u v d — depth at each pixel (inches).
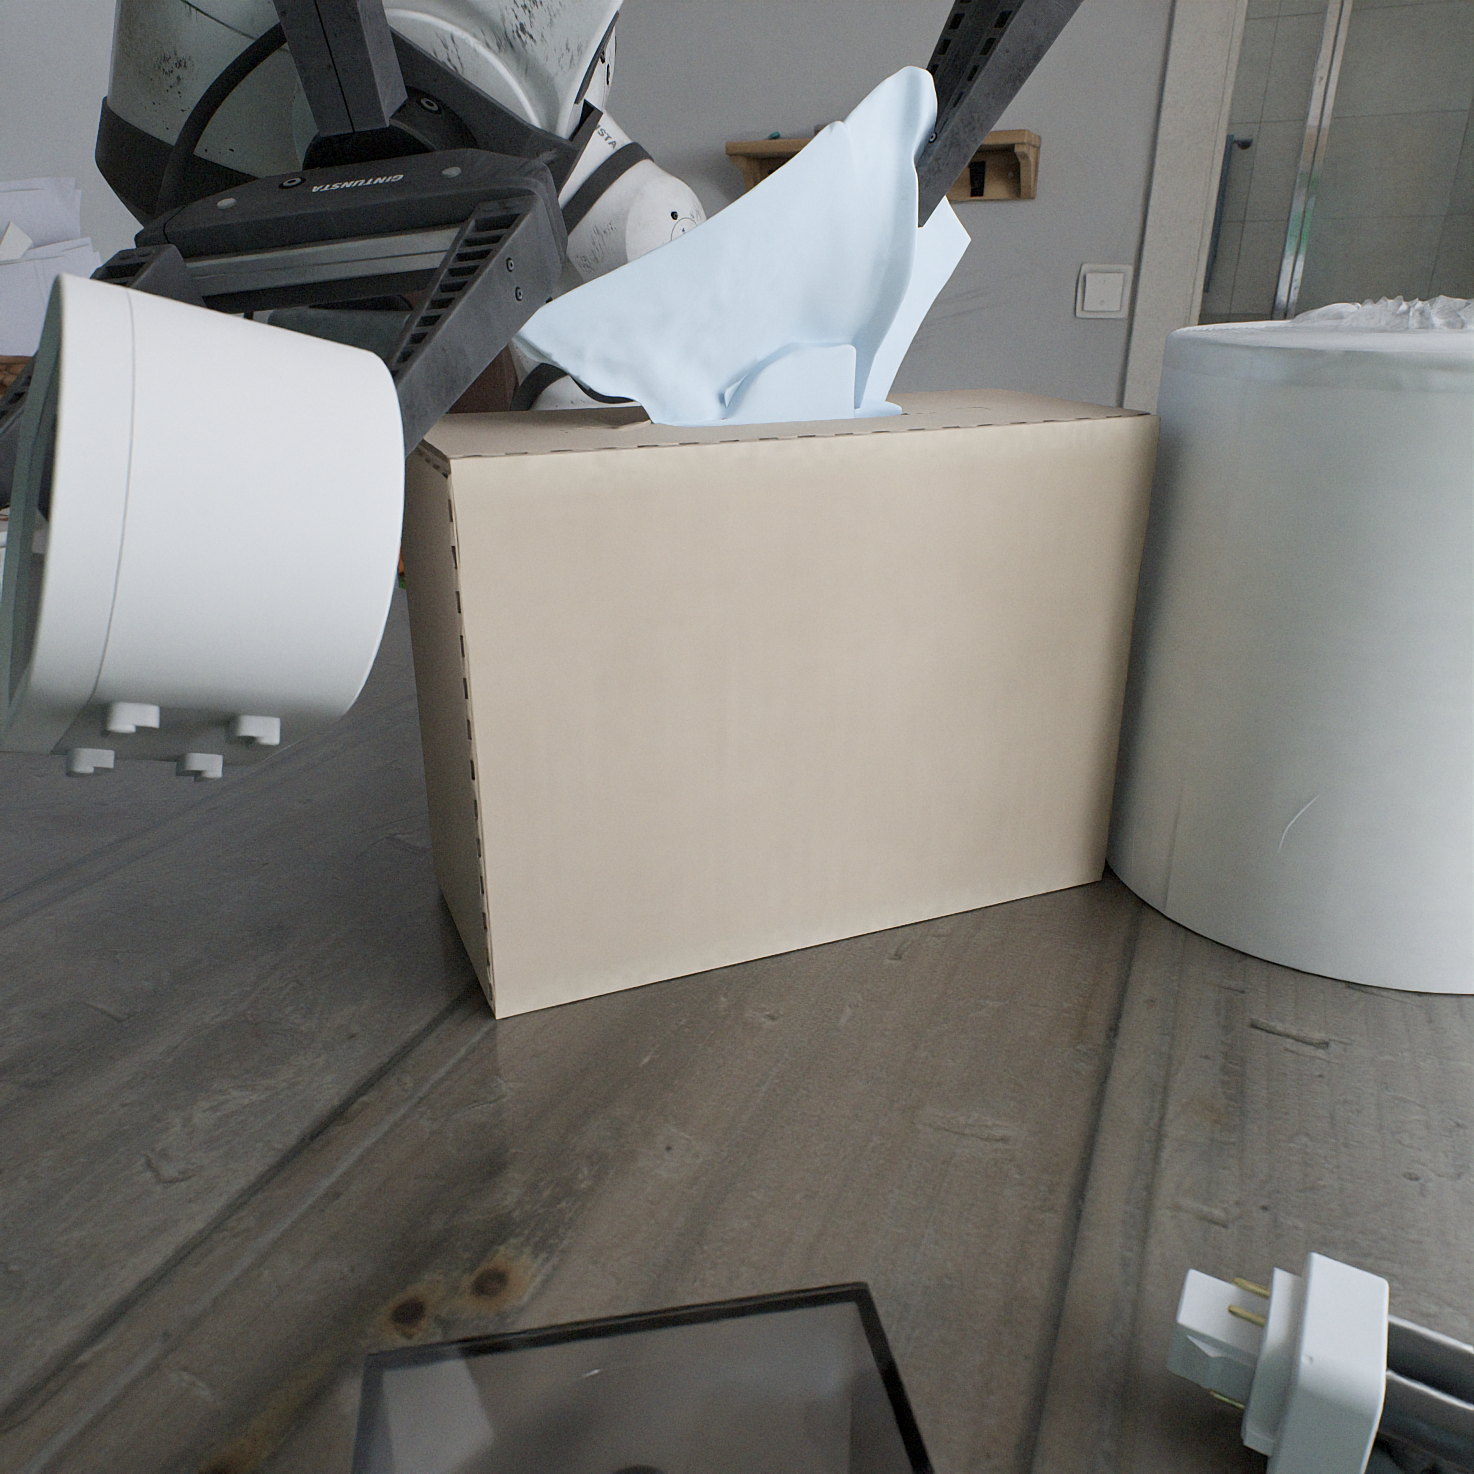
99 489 7.26
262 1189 12.48
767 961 16.43
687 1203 12.26
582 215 36.43
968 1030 14.98
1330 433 14.14
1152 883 17.69
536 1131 13.26
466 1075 14.16
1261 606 15.24
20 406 11.76
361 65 14.18
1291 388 14.35
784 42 78.37
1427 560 13.98
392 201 13.70
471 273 12.26
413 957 16.54
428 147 14.69
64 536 7.23
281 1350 10.68
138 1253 11.72
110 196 66.21
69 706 8.45
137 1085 14.05
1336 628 14.68
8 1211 12.26
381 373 8.63
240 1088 13.98
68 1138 13.23
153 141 18.65
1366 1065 14.41
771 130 80.47
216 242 14.30
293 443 7.88
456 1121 13.42
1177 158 71.77
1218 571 15.66
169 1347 10.73
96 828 20.29
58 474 7.15
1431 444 13.59
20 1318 11.05
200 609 7.77
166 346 7.68
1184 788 16.79
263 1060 14.45
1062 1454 9.77
